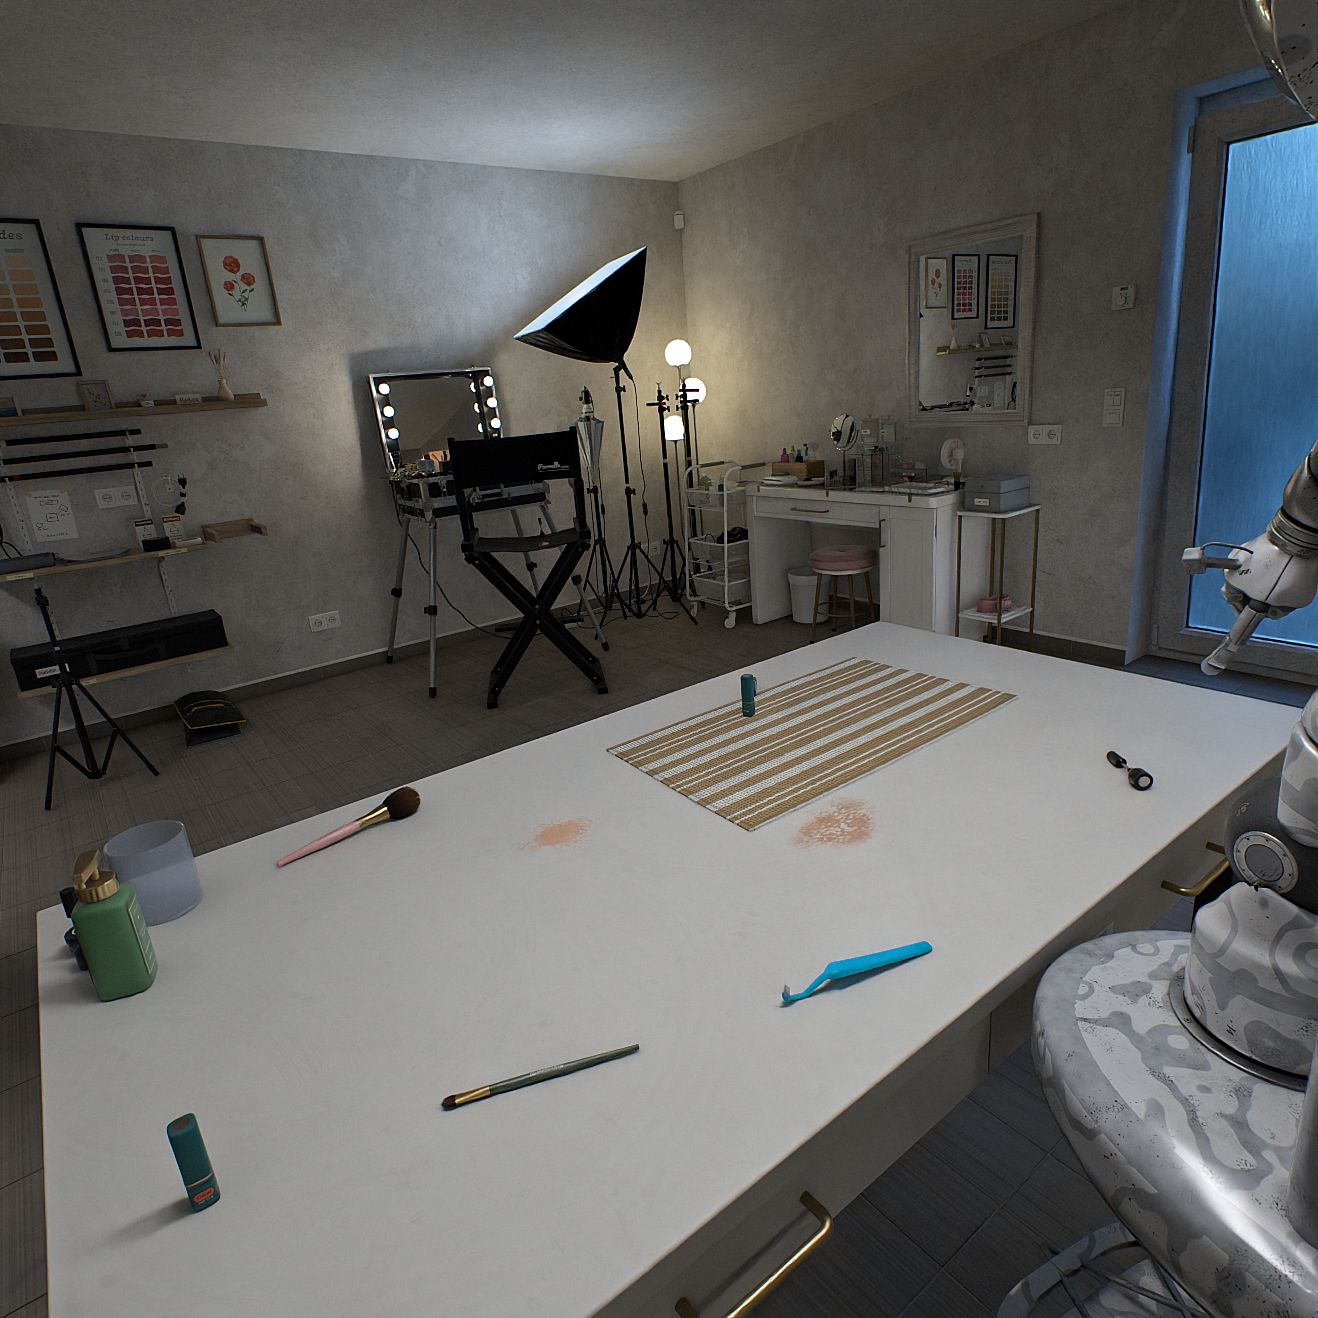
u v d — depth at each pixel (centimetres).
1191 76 290.5
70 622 366.1
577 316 405.2
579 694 382.2
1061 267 341.1
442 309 437.1
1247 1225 54.3
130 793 318.0
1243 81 291.1
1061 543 370.1
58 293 340.1
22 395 341.3
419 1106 69.0
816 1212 65.7
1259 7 35.6
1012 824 103.2
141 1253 58.6
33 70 278.1
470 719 363.2
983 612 368.0
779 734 134.3
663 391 531.0
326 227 396.7
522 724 352.7
